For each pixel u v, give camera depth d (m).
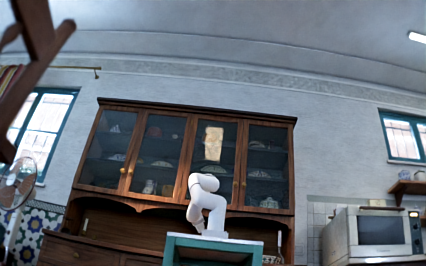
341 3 2.507
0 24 2.965
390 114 3.033
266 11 2.710
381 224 1.743
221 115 2.453
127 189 2.080
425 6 2.306
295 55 3.067
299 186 2.487
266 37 2.959
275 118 2.448
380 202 1.939
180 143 2.368
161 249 2.153
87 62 3.193
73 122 2.750
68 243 1.697
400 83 3.138
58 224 2.203
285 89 3.063
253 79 3.118
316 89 3.089
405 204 2.398
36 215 2.225
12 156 0.546
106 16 2.894
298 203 2.404
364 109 2.982
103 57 3.237
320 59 3.062
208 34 3.006
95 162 2.259
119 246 1.696
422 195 2.449
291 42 2.968
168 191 2.201
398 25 2.560
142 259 1.684
